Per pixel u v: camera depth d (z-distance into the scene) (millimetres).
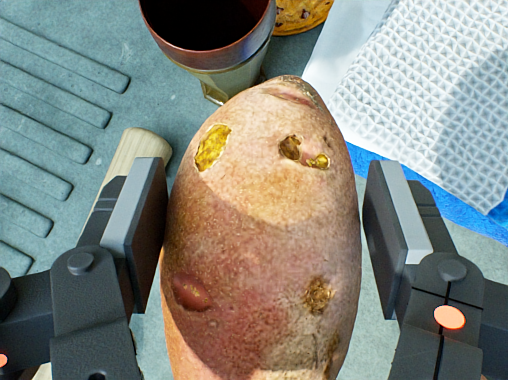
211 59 233
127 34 354
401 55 302
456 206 302
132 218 110
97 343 76
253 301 119
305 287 122
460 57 298
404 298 104
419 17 305
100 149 342
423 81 298
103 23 357
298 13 336
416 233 105
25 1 366
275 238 120
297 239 121
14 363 98
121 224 108
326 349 126
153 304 322
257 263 120
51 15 362
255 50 244
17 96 354
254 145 126
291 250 120
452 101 295
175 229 132
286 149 128
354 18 316
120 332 78
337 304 126
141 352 318
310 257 122
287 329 120
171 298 131
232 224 122
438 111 295
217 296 121
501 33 298
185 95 343
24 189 343
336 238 126
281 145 127
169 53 240
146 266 117
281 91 136
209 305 123
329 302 125
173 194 138
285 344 121
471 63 297
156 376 315
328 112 145
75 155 338
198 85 343
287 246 120
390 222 110
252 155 125
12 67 353
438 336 78
